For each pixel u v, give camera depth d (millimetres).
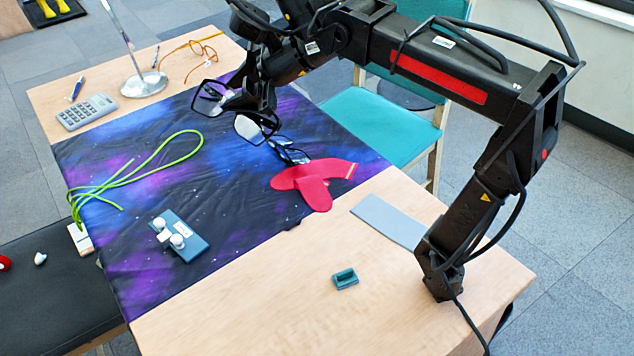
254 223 913
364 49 522
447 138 2182
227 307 782
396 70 514
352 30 516
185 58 1422
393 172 991
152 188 1008
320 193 950
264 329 748
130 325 773
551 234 1738
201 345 737
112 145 1129
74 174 1059
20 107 2647
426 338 718
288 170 994
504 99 445
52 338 1057
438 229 646
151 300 802
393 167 1002
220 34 1522
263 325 753
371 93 1671
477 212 569
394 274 805
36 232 1297
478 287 775
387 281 796
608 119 2021
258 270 832
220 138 1119
